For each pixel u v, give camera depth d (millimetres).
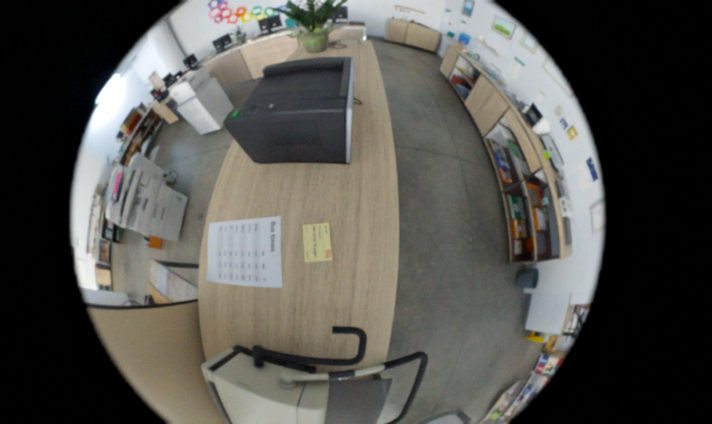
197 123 1589
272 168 518
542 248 736
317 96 353
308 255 437
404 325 1171
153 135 2134
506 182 1352
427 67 2302
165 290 549
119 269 1300
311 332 382
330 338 376
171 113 1857
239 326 384
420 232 1383
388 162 507
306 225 459
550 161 579
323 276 424
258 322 390
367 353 358
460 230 1365
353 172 500
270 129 351
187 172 1718
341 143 403
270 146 422
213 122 1661
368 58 749
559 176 542
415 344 1106
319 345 371
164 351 177
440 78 2162
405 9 1531
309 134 373
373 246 440
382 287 410
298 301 408
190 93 1068
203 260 443
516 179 1362
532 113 602
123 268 1317
